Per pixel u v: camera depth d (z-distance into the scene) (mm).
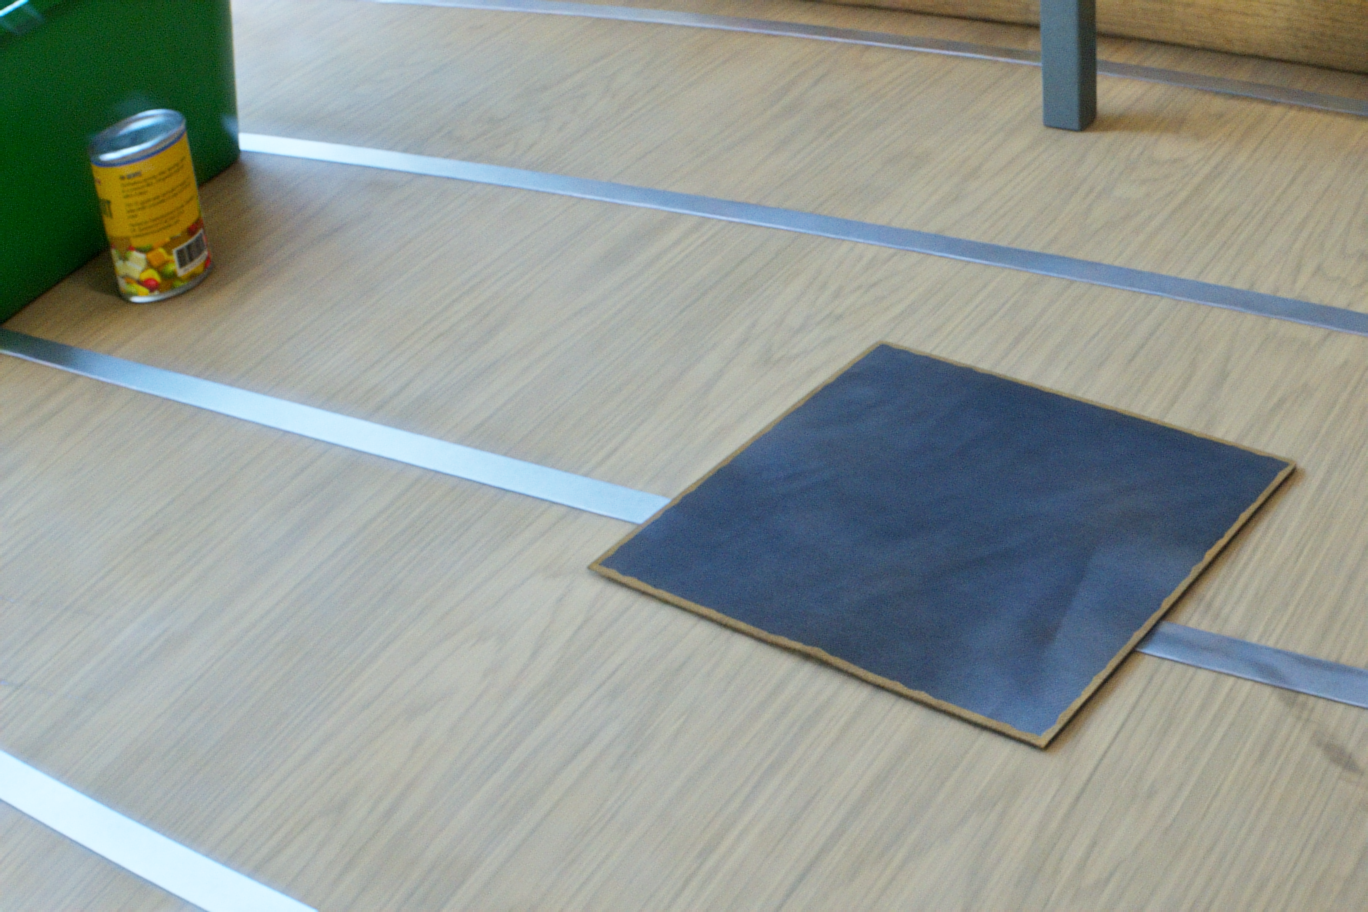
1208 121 1347
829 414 1025
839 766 808
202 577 916
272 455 1009
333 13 1628
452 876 750
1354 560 924
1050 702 835
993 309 1124
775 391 1052
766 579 907
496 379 1069
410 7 1622
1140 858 764
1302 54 1427
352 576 916
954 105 1374
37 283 1177
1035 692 841
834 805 789
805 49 1475
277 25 1616
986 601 893
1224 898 746
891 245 1189
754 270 1169
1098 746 818
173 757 803
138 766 797
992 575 909
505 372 1075
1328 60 1422
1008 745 819
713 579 907
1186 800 791
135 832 759
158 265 1155
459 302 1147
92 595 903
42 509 969
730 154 1313
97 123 1187
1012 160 1294
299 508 966
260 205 1284
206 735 816
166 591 906
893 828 778
